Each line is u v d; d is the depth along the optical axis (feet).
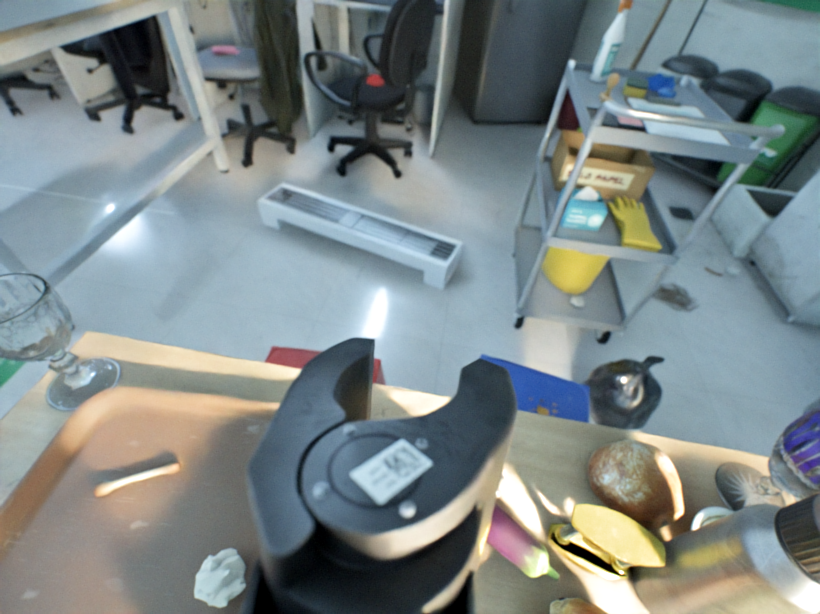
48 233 5.890
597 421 4.239
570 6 8.349
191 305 5.157
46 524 1.322
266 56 6.538
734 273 6.473
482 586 1.313
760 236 6.539
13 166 7.036
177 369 1.782
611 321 4.905
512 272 6.156
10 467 1.445
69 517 1.342
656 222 4.487
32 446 1.502
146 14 5.080
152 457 1.499
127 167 7.323
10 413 1.582
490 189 7.869
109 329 4.789
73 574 1.237
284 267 5.804
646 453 1.476
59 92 9.335
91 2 4.283
